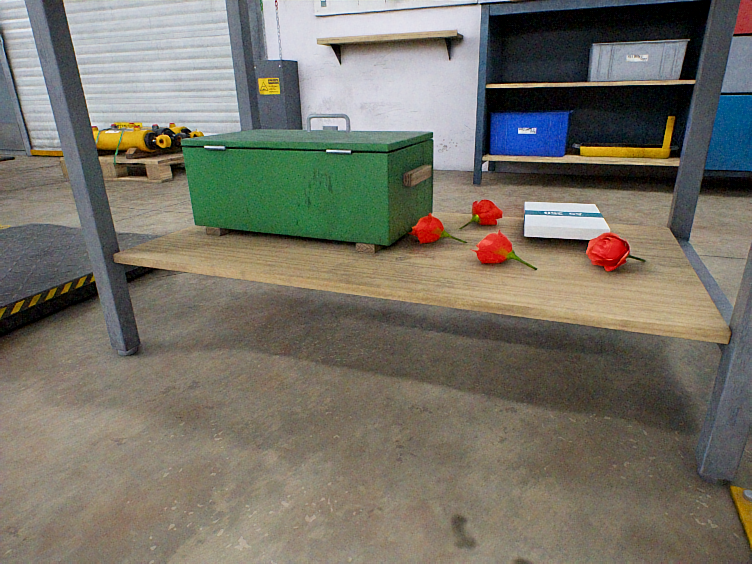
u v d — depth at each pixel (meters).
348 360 0.977
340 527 0.604
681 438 0.743
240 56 1.246
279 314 1.185
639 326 0.636
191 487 0.670
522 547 0.573
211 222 1.041
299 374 0.932
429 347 1.020
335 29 3.176
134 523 0.616
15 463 0.721
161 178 2.966
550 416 0.799
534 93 2.865
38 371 0.961
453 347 1.018
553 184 2.684
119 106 3.910
